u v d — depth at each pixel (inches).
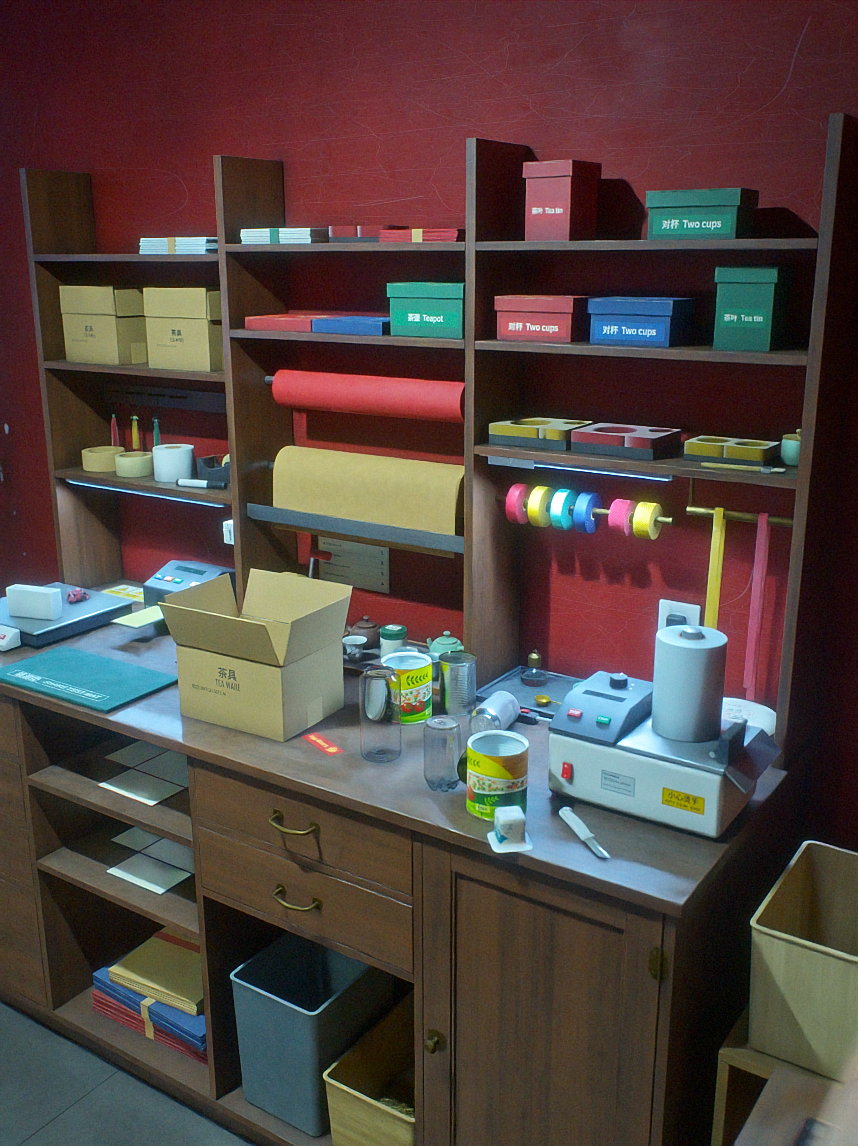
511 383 88.85
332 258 98.46
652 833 69.32
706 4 76.22
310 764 78.84
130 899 92.08
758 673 85.38
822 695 82.99
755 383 80.37
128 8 104.78
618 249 75.46
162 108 105.32
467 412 85.08
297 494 99.55
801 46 73.54
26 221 107.74
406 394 91.23
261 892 82.08
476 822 70.73
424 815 71.63
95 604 109.01
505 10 84.29
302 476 98.88
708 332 81.40
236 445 99.43
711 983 70.83
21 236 120.56
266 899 81.95
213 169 103.61
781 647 83.88
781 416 79.88
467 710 87.08
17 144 117.55
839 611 80.83
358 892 76.42
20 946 102.76
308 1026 84.30
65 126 112.99
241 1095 92.03
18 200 119.49
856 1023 63.25
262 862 81.23
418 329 87.31
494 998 72.12
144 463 110.87
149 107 106.19
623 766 70.20
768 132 75.92
